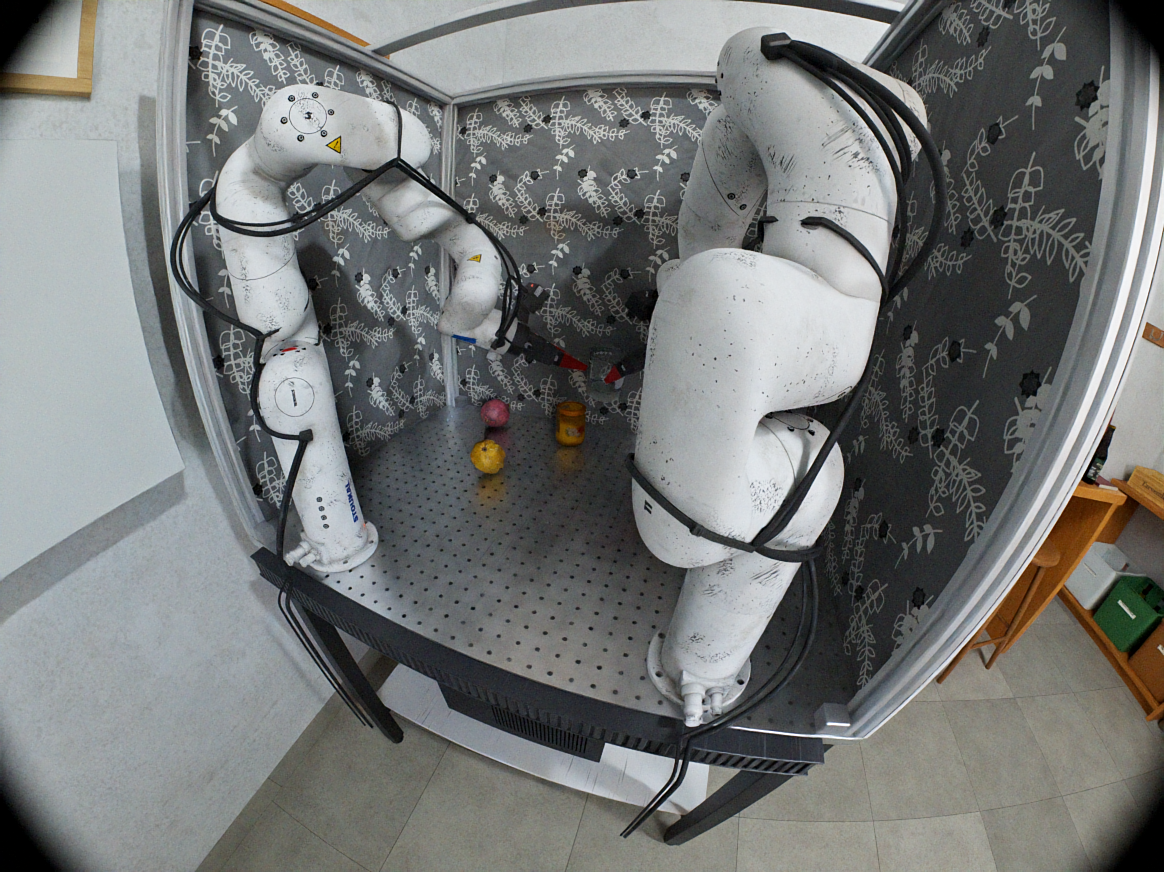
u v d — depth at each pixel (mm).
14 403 174
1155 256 71
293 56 351
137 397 337
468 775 837
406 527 584
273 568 456
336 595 439
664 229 744
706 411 181
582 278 841
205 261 361
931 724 863
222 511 595
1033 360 178
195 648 507
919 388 347
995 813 510
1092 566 1038
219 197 262
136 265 355
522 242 842
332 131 265
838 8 282
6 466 167
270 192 296
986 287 231
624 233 772
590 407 968
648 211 737
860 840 595
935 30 217
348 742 850
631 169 707
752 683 364
